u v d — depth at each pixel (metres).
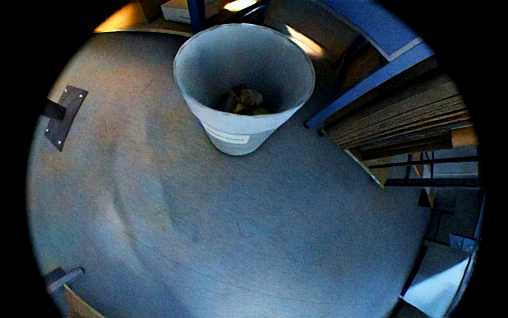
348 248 0.757
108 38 0.328
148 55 0.457
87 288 0.454
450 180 0.318
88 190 0.462
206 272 0.611
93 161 0.459
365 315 0.933
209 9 0.266
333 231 0.721
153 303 0.564
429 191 0.723
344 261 0.761
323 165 0.681
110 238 0.505
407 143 0.349
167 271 0.575
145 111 0.505
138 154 0.518
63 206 0.409
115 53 0.388
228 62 0.315
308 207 0.680
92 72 0.364
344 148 0.545
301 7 0.356
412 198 0.916
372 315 0.976
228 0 0.307
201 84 0.330
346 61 0.465
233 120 0.220
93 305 0.459
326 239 0.716
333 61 0.649
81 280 0.443
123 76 0.442
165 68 0.495
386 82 0.257
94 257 0.479
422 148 0.289
